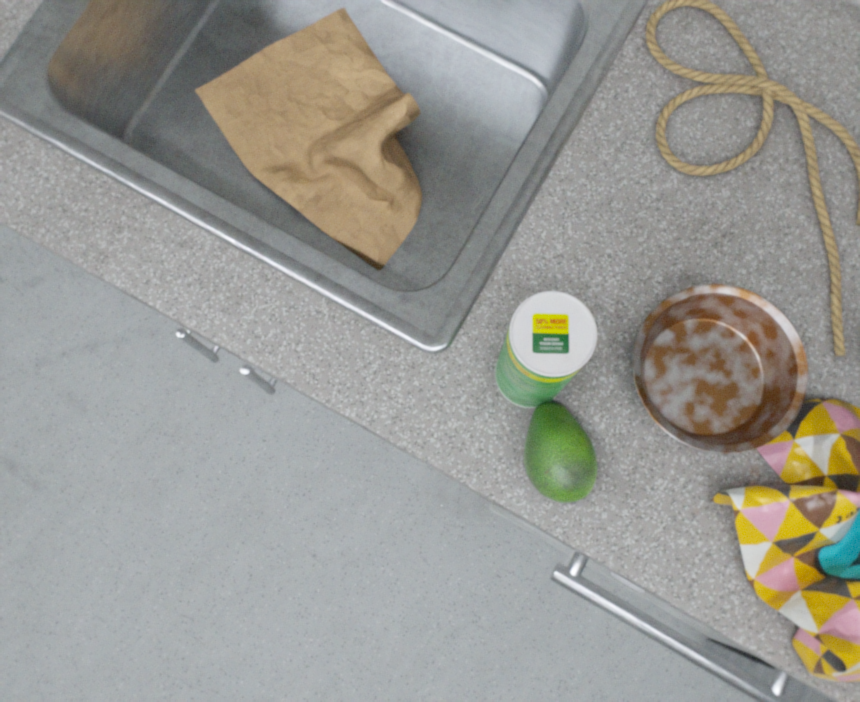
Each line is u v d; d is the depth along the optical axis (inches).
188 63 42.93
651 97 35.32
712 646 61.40
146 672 64.68
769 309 31.49
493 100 42.57
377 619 65.42
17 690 64.46
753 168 34.68
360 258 40.89
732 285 31.56
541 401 31.24
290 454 67.96
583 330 26.25
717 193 34.47
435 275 40.72
